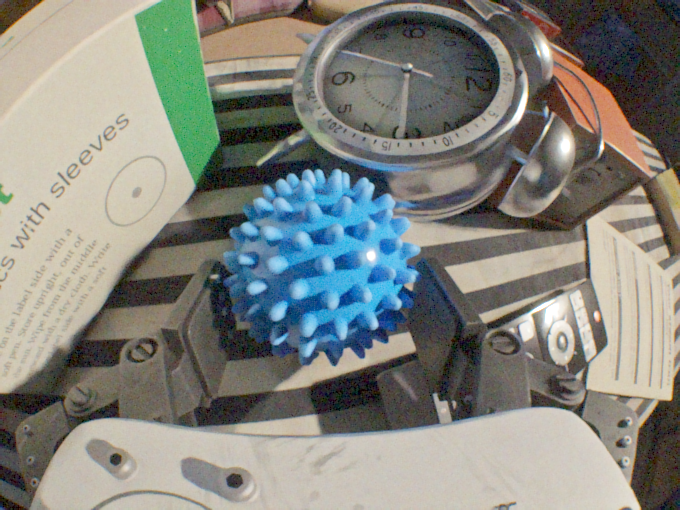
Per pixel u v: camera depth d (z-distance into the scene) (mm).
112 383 55
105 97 64
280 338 84
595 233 190
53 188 63
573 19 1116
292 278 80
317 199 88
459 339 74
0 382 56
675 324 189
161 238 137
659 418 446
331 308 75
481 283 158
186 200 146
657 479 311
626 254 194
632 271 188
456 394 73
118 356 112
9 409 80
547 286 166
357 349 94
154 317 123
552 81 112
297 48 288
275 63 193
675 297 204
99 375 56
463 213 172
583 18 909
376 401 127
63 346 96
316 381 126
